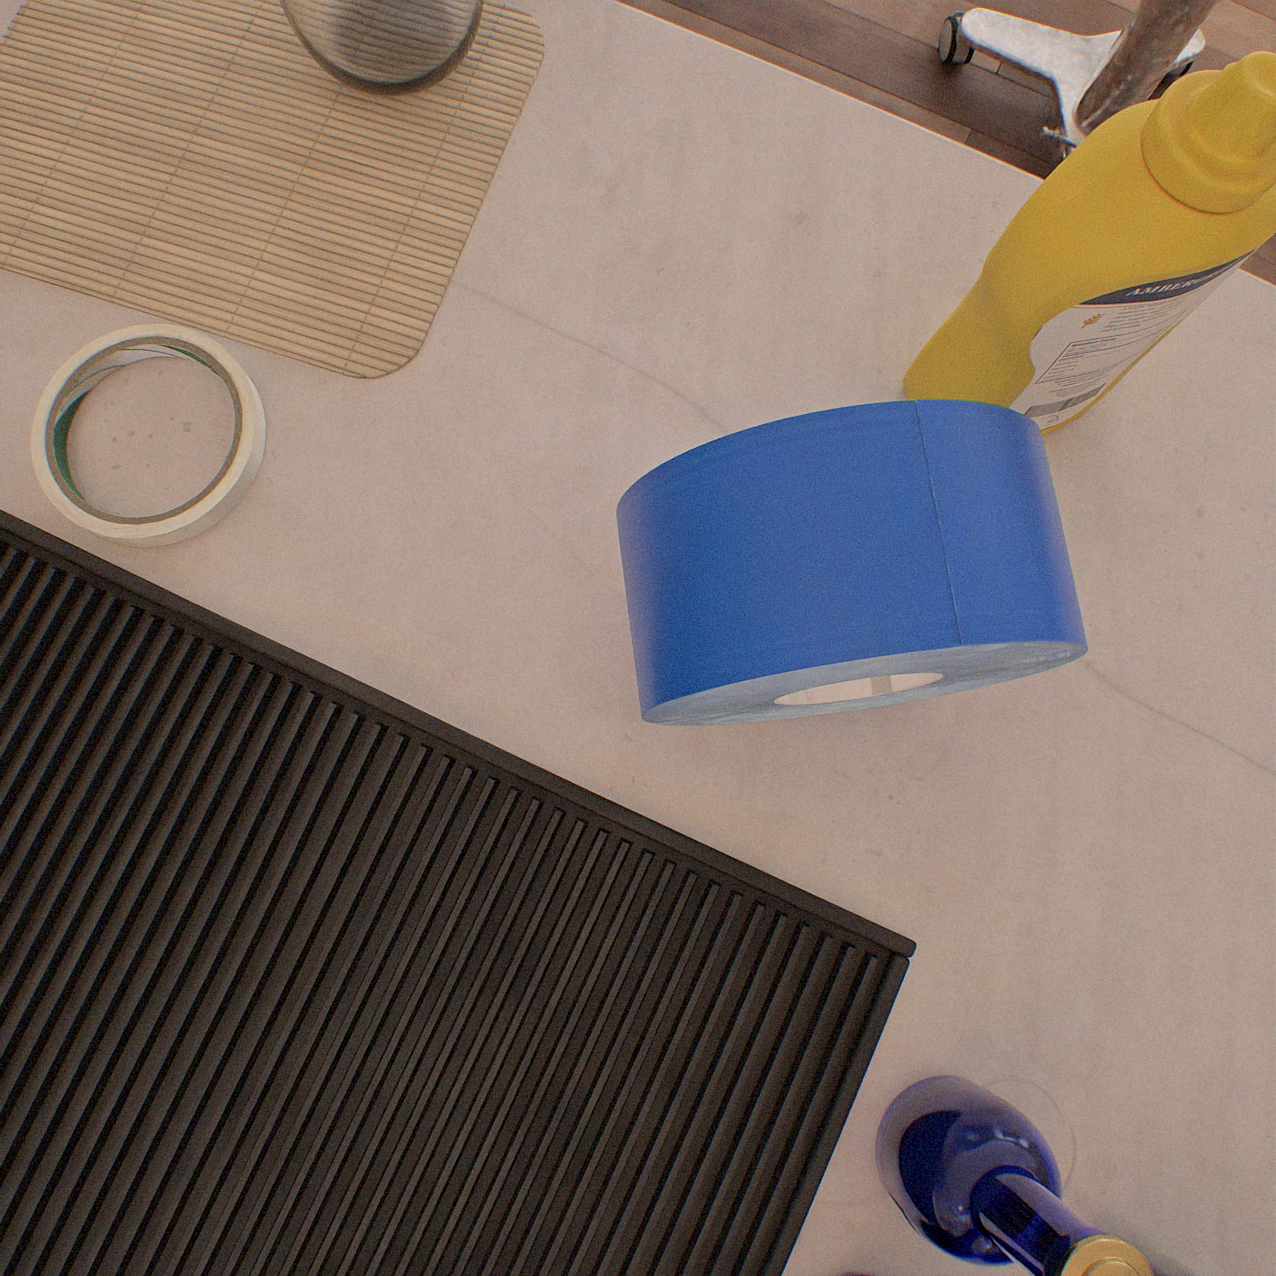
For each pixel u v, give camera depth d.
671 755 0.409
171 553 0.418
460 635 0.415
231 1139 0.367
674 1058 0.383
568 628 0.417
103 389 0.431
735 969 0.384
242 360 0.435
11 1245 0.357
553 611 0.418
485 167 0.454
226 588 0.416
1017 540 0.286
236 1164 0.371
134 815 0.392
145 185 0.448
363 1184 0.371
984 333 0.368
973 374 0.384
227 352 0.422
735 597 0.288
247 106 0.457
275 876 0.383
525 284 0.446
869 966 0.386
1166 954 0.399
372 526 0.423
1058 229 0.306
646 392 0.438
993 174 0.465
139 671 0.405
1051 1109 0.386
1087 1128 0.385
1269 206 0.294
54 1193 0.366
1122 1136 0.385
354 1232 0.367
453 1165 0.368
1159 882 0.405
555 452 0.432
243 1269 0.364
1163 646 0.424
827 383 0.441
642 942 0.391
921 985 0.394
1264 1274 0.376
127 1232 0.365
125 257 0.441
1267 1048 0.393
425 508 0.425
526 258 0.449
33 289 0.439
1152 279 0.304
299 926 0.387
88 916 0.386
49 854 0.384
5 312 0.437
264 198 0.448
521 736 0.408
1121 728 0.416
